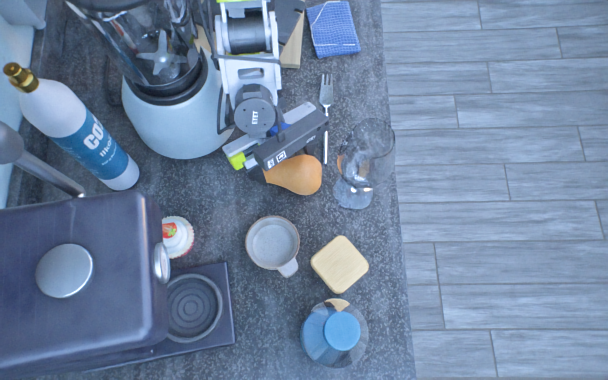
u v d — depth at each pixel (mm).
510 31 2012
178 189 819
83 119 613
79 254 362
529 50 1984
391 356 740
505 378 1582
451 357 1596
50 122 574
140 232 377
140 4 495
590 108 1903
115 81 884
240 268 778
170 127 732
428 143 1843
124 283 363
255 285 770
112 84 881
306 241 795
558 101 1911
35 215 379
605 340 1627
